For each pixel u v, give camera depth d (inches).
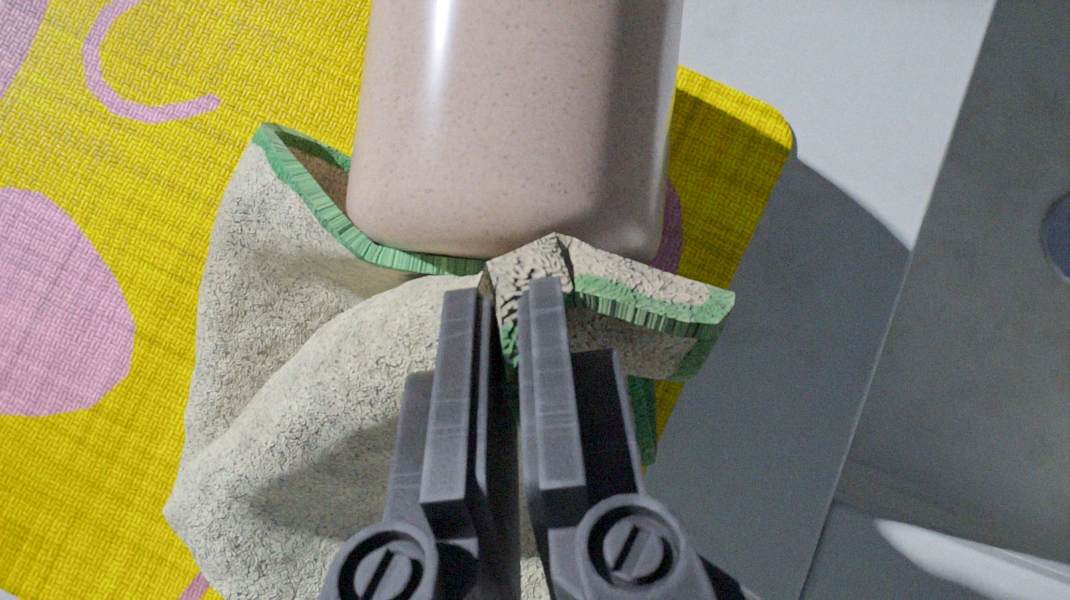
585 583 2.45
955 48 8.13
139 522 7.97
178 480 7.19
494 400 3.48
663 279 4.25
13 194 8.29
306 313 7.53
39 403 8.11
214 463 6.76
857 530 7.78
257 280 7.34
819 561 7.79
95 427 8.06
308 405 5.92
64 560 7.97
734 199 8.01
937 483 13.78
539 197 4.93
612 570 2.52
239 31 8.34
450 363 3.37
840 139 8.10
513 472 3.92
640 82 5.38
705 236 7.99
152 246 8.19
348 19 8.31
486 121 4.94
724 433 7.90
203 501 6.86
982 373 13.91
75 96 8.35
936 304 14.03
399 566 2.63
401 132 5.19
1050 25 14.35
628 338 4.74
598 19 5.13
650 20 5.45
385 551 2.69
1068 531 13.64
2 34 8.44
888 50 8.15
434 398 3.19
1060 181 14.12
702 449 7.90
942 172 14.21
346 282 7.17
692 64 8.22
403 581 2.58
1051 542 13.57
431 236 5.15
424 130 5.07
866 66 8.15
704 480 7.87
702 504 7.86
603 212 5.14
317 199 5.86
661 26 5.59
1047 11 14.38
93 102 8.34
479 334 3.60
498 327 3.79
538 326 3.51
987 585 7.69
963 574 7.71
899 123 8.09
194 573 7.91
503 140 4.92
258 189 6.60
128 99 8.33
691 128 8.08
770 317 7.98
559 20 5.02
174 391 8.06
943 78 8.11
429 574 2.57
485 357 3.44
